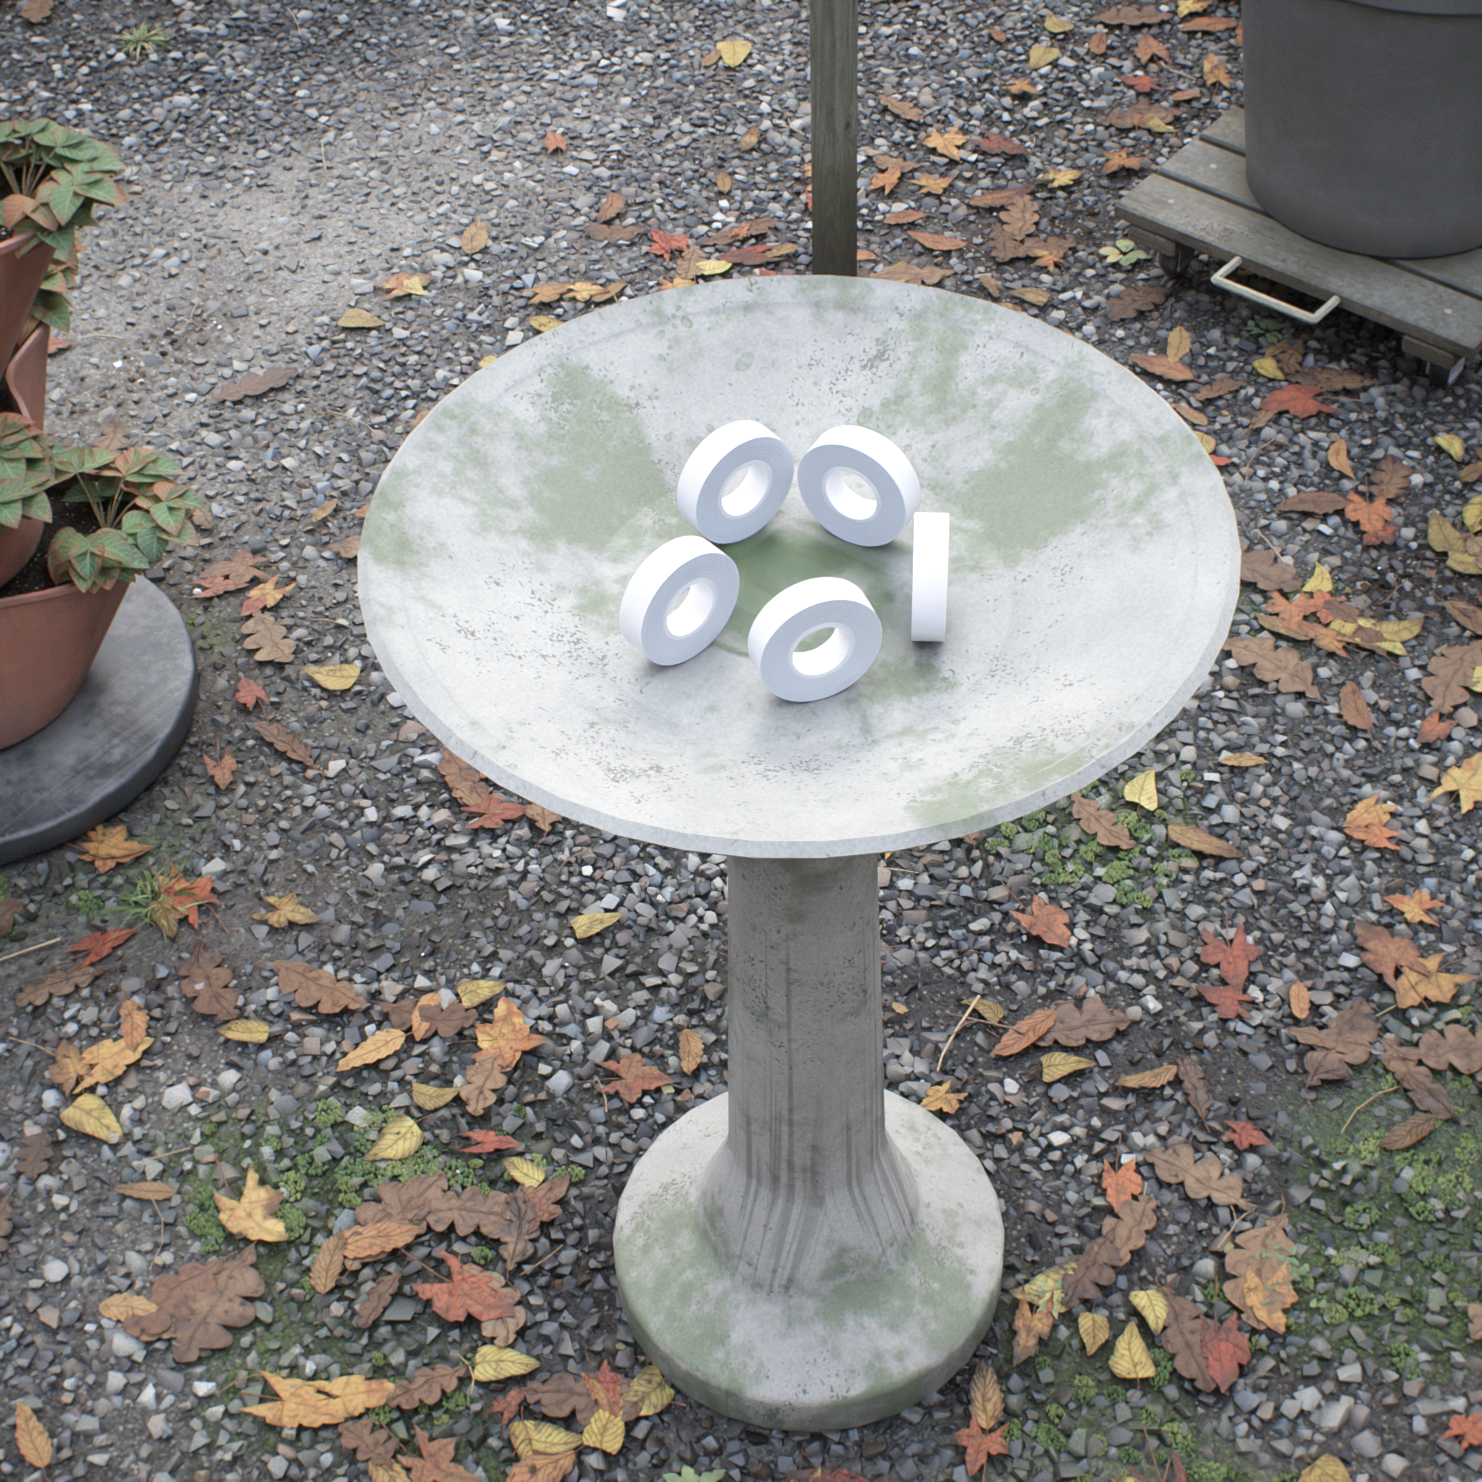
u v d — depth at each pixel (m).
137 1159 2.048
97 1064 2.117
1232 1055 2.095
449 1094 2.080
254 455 2.698
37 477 2.045
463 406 1.536
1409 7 2.451
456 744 1.326
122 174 3.103
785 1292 1.848
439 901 2.235
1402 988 2.129
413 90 3.221
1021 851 2.263
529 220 2.999
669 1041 2.122
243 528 2.613
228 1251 1.986
